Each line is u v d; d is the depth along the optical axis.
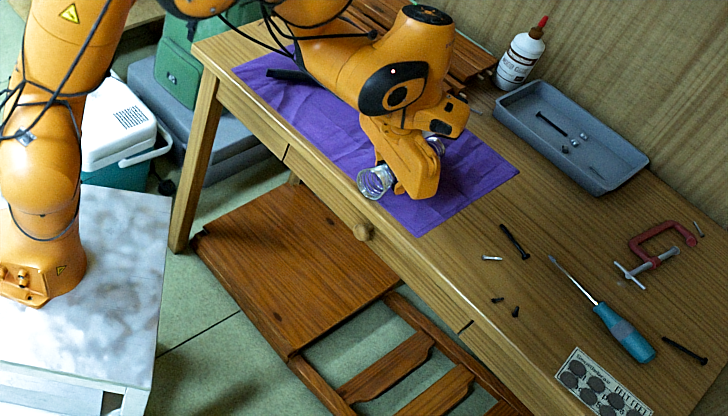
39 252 0.961
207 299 1.699
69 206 0.894
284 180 1.999
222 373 1.551
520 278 0.894
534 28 1.116
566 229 0.957
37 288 1.020
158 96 2.009
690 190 1.005
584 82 1.128
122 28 0.681
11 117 0.798
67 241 0.962
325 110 1.149
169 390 1.521
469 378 1.454
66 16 0.641
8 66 2.393
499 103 1.118
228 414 1.478
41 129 0.762
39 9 0.662
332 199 1.117
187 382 1.535
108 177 1.750
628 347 0.796
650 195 1.006
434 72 0.818
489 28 1.274
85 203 1.173
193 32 1.794
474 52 1.214
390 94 0.792
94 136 1.659
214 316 1.663
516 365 0.863
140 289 1.045
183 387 1.526
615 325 0.812
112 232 1.127
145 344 0.976
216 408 1.488
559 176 1.037
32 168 0.731
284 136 1.127
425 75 0.796
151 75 2.082
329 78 0.855
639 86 1.036
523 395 0.866
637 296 0.866
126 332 0.990
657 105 1.016
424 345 1.542
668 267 0.900
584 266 0.906
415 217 0.975
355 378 1.491
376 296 1.612
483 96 1.184
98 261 1.084
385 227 0.975
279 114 1.142
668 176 1.035
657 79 1.003
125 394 0.967
